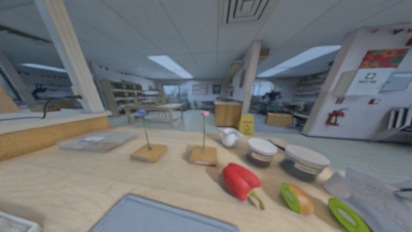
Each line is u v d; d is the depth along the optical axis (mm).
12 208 170
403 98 1264
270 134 1748
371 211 143
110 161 294
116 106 2777
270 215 165
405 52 1104
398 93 1254
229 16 960
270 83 4092
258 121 2664
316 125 1560
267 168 274
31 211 166
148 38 1377
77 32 1266
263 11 909
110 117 2882
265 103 3863
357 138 1527
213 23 1075
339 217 159
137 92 3782
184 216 158
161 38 1372
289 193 181
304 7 869
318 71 2966
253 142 301
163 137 468
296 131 1922
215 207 176
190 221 153
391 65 1160
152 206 172
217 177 241
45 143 376
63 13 399
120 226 147
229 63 2366
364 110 1381
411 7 854
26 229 142
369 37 1122
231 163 235
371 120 1410
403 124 1221
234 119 1943
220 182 228
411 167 955
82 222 153
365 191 145
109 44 1556
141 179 233
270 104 3845
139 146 382
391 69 1079
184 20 1039
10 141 311
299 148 269
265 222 156
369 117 1401
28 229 142
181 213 161
